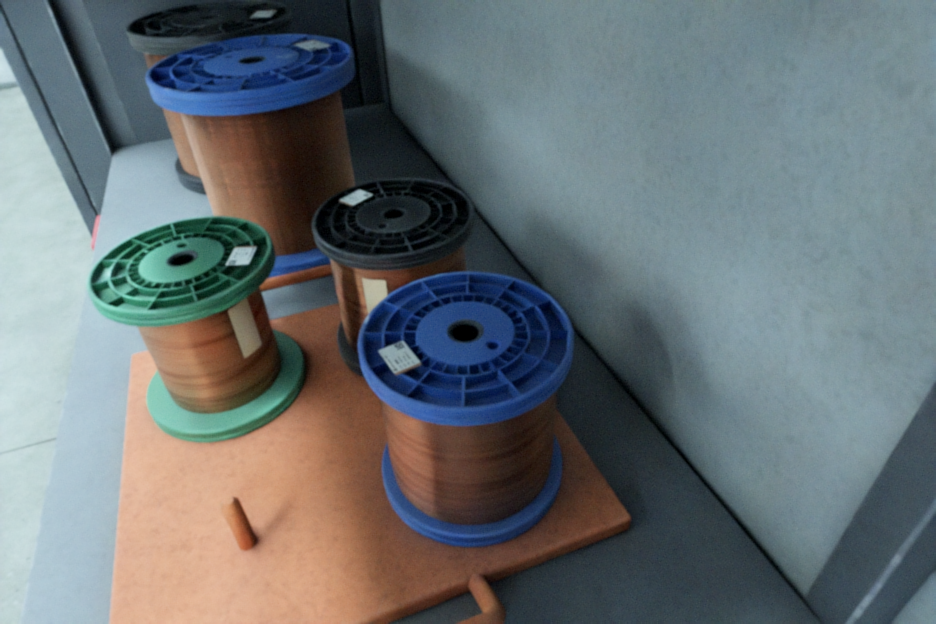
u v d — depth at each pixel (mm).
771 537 382
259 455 447
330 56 604
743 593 366
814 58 271
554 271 590
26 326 1518
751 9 297
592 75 442
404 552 381
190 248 441
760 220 325
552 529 389
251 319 444
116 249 448
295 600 360
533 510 386
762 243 328
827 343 304
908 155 243
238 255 430
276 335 536
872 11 242
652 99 385
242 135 570
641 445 456
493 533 375
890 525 290
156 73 599
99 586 387
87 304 631
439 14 713
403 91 954
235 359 445
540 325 365
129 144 972
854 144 264
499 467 348
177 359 430
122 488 429
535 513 385
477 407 306
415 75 870
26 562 1008
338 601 358
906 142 243
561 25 465
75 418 504
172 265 425
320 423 469
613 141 438
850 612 328
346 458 441
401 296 392
